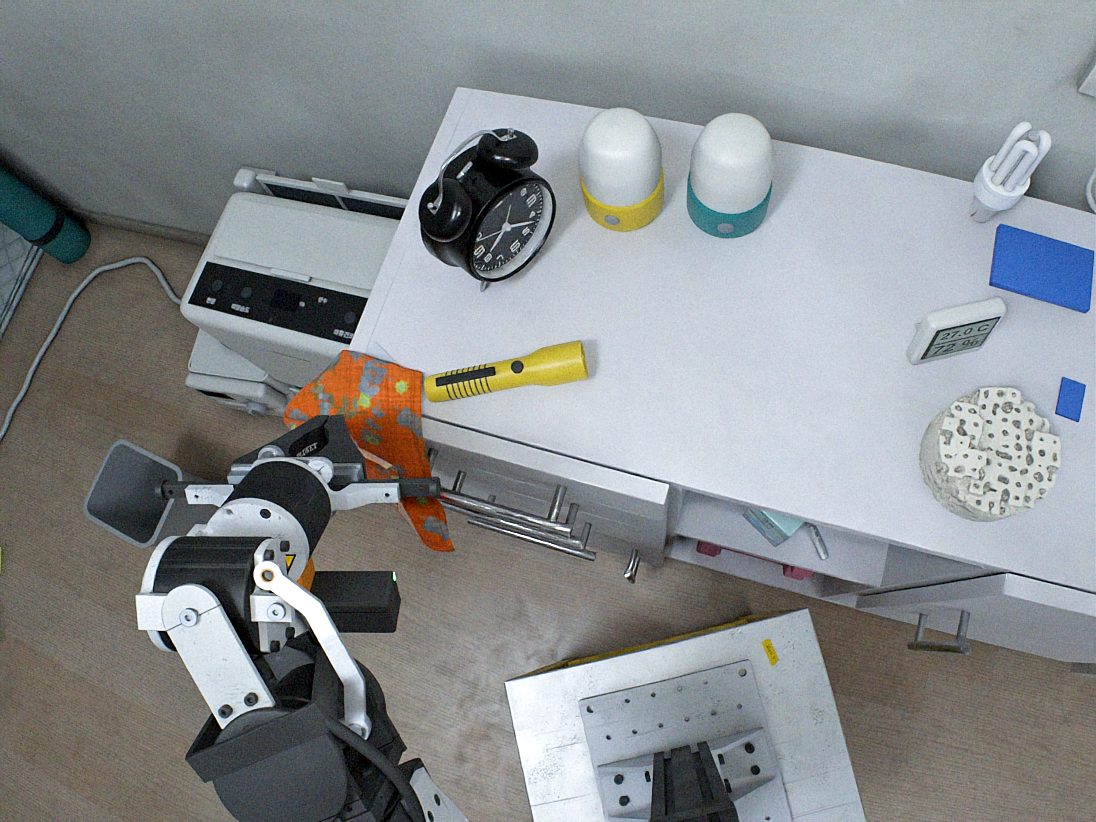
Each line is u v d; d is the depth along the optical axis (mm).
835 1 556
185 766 1306
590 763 792
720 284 644
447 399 633
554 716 813
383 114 928
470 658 1301
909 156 702
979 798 1105
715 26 626
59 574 1465
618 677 816
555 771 794
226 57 892
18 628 1440
